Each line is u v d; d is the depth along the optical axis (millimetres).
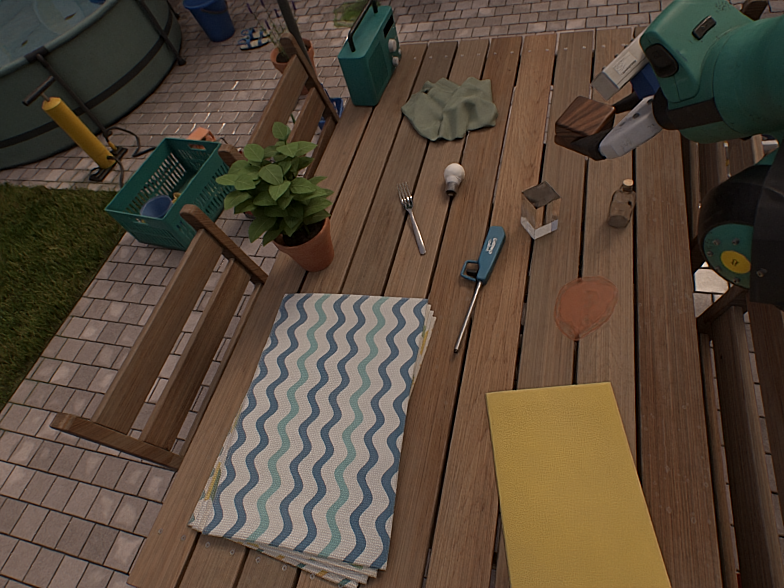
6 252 2389
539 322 805
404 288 903
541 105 1108
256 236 814
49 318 2083
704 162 982
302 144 824
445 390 774
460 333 808
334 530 680
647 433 677
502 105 1137
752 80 356
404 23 2888
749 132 391
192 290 947
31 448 1763
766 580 580
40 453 1743
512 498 663
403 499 696
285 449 766
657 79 462
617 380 726
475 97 1109
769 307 665
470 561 636
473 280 865
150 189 2275
